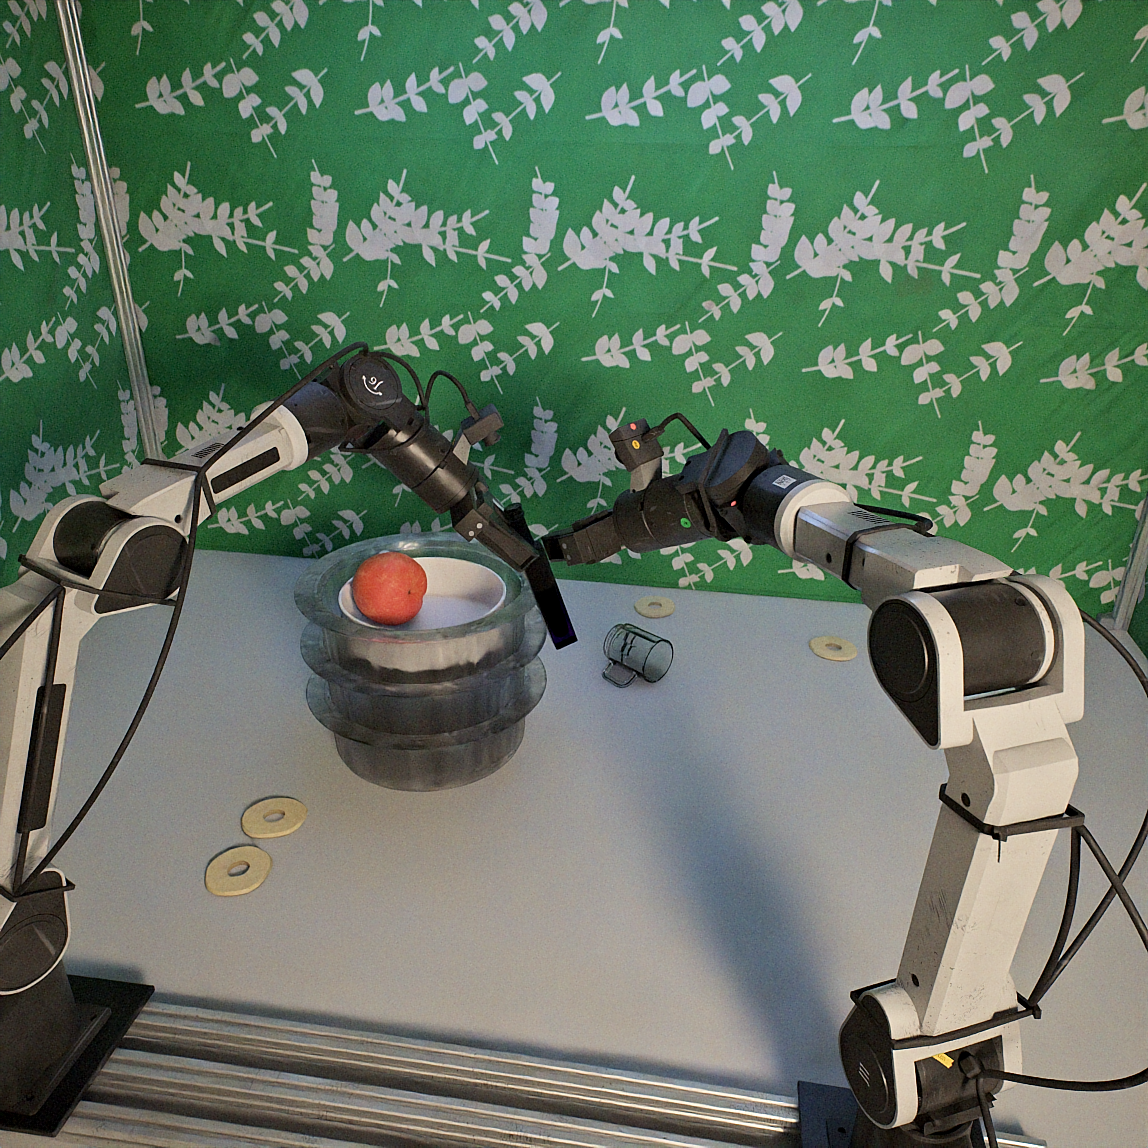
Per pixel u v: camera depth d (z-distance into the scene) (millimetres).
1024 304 1300
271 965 875
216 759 1143
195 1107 754
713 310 1365
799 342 1366
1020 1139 719
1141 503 1388
